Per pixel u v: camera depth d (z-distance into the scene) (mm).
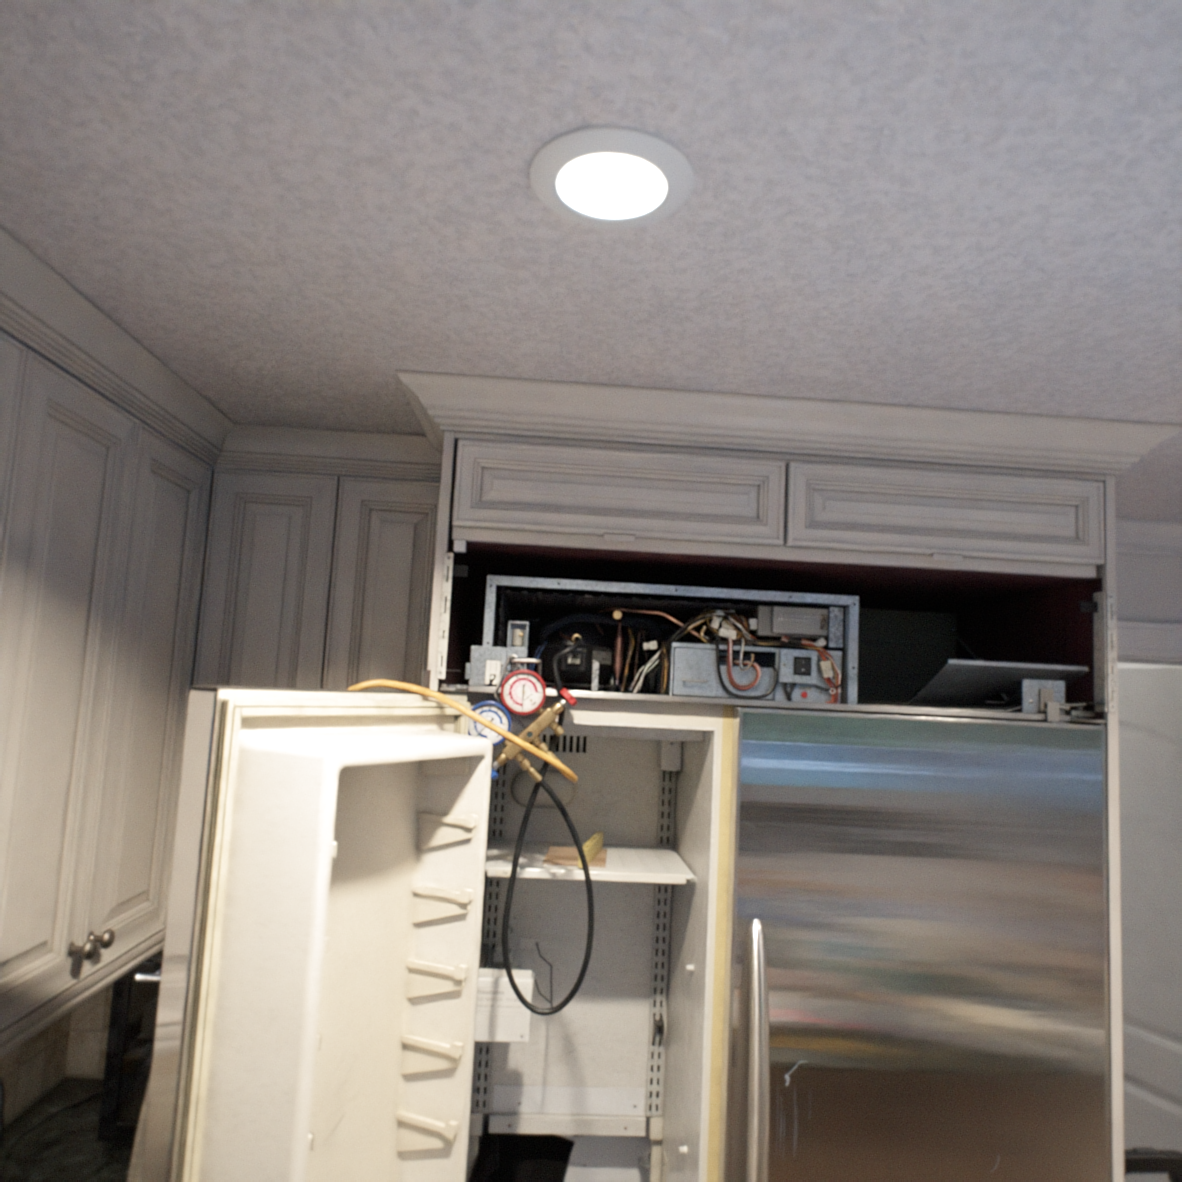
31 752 1282
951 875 1522
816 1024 1483
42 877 1328
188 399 1648
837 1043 1481
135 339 1392
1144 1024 2634
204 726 1022
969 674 1634
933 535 1562
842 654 1666
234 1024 1006
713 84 748
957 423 1542
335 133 842
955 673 1631
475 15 684
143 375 1489
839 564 1592
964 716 1619
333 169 902
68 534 1347
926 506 1568
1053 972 1516
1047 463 1598
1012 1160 1479
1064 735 1560
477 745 1314
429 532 1904
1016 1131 1485
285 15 694
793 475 1556
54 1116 1876
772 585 1937
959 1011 1499
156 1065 993
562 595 1619
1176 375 1332
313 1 678
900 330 1221
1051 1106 1492
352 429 1845
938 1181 1468
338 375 1518
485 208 961
